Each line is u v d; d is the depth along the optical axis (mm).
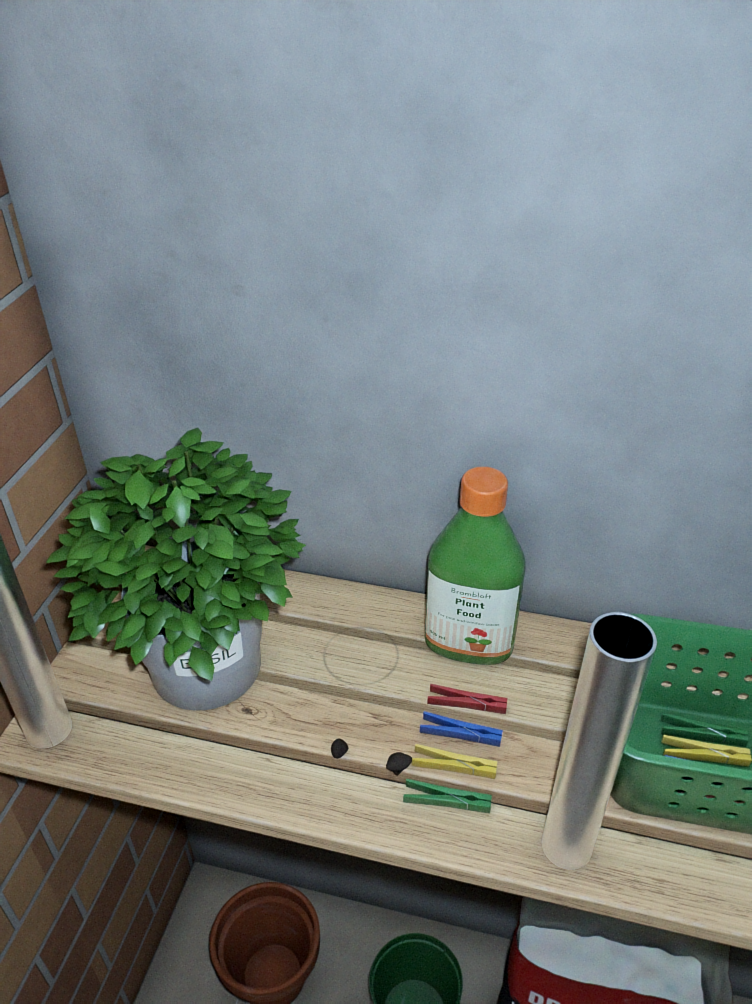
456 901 1305
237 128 639
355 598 891
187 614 661
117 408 843
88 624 662
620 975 1076
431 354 720
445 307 690
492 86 579
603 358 684
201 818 716
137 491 652
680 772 638
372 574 903
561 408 722
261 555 665
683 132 568
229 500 703
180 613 662
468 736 752
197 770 733
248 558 665
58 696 735
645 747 748
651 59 546
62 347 812
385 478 816
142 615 649
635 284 640
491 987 1286
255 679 805
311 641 845
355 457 809
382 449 795
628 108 567
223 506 695
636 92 560
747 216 591
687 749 733
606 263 636
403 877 1298
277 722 771
